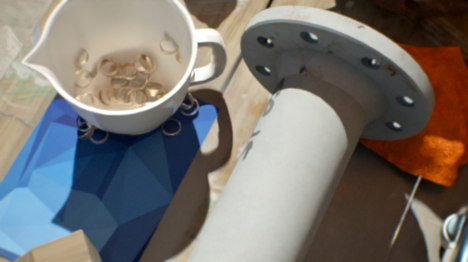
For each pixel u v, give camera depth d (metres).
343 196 0.830
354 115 0.715
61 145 0.854
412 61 0.686
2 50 1.767
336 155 0.701
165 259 0.806
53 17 0.774
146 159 0.847
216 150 0.851
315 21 0.680
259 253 0.655
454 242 0.765
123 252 0.809
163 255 0.808
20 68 0.892
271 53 0.757
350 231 0.814
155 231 0.817
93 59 0.859
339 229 0.815
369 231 0.814
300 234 0.676
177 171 0.841
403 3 0.873
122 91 0.871
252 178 0.683
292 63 0.731
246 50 0.775
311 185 0.683
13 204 0.830
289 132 0.694
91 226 0.820
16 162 0.847
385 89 0.718
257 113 0.867
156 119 0.782
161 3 0.806
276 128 0.701
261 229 0.661
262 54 0.767
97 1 0.810
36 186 0.837
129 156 0.848
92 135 0.858
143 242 0.813
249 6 0.918
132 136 0.857
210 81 0.866
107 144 0.854
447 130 0.800
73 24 0.812
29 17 1.798
